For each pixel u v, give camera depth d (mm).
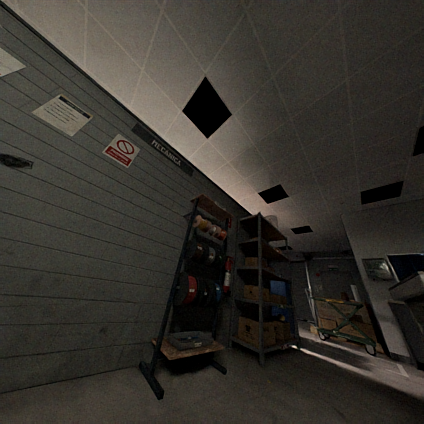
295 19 1259
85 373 786
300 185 2997
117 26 1456
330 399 968
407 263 4448
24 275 722
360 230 3252
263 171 2820
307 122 1949
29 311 706
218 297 1284
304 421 745
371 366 1769
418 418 933
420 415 968
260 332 1394
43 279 762
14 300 684
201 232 1700
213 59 1555
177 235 1444
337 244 5330
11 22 929
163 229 1348
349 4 1159
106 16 1410
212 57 1545
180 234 1474
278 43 1391
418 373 1820
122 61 1691
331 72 1505
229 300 1755
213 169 2983
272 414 753
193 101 1936
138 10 1348
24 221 765
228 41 1429
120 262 1033
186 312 1306
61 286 802
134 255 1111
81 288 857
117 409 629
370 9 1163
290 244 6091
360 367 1667
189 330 1284
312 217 3992
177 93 1889
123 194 1165
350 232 3365
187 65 1633
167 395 755
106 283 947
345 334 2832
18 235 739
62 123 989
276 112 1902
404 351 2233
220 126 2172
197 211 1739
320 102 1739
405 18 1174
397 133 1898
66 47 1660
